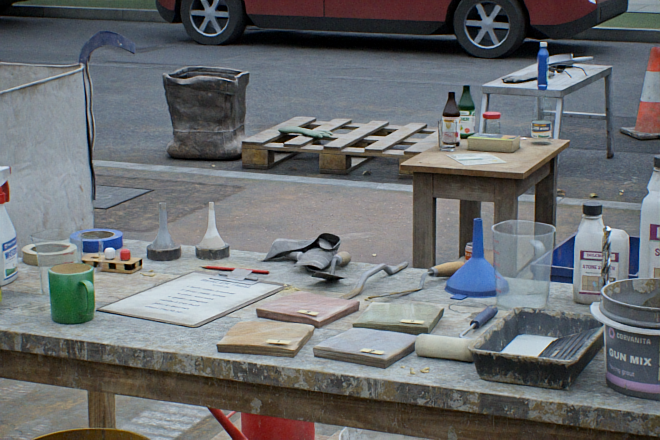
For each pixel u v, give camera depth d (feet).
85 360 9.315
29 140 19.907
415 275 10.615
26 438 15.299
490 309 9.609
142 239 22.917
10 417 15.859
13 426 15.615
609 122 28.171
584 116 28.334
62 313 9.574
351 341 9.000
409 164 17.596
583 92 35.813
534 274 17.602
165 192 25.959
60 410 16.045
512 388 8.425
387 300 10.045
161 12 46.090
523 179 17.788
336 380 8.701
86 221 21.084
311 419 8.964
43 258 10.885
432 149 18.435
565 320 9.136
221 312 9.765
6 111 19.410
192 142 28.398
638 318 8.145
